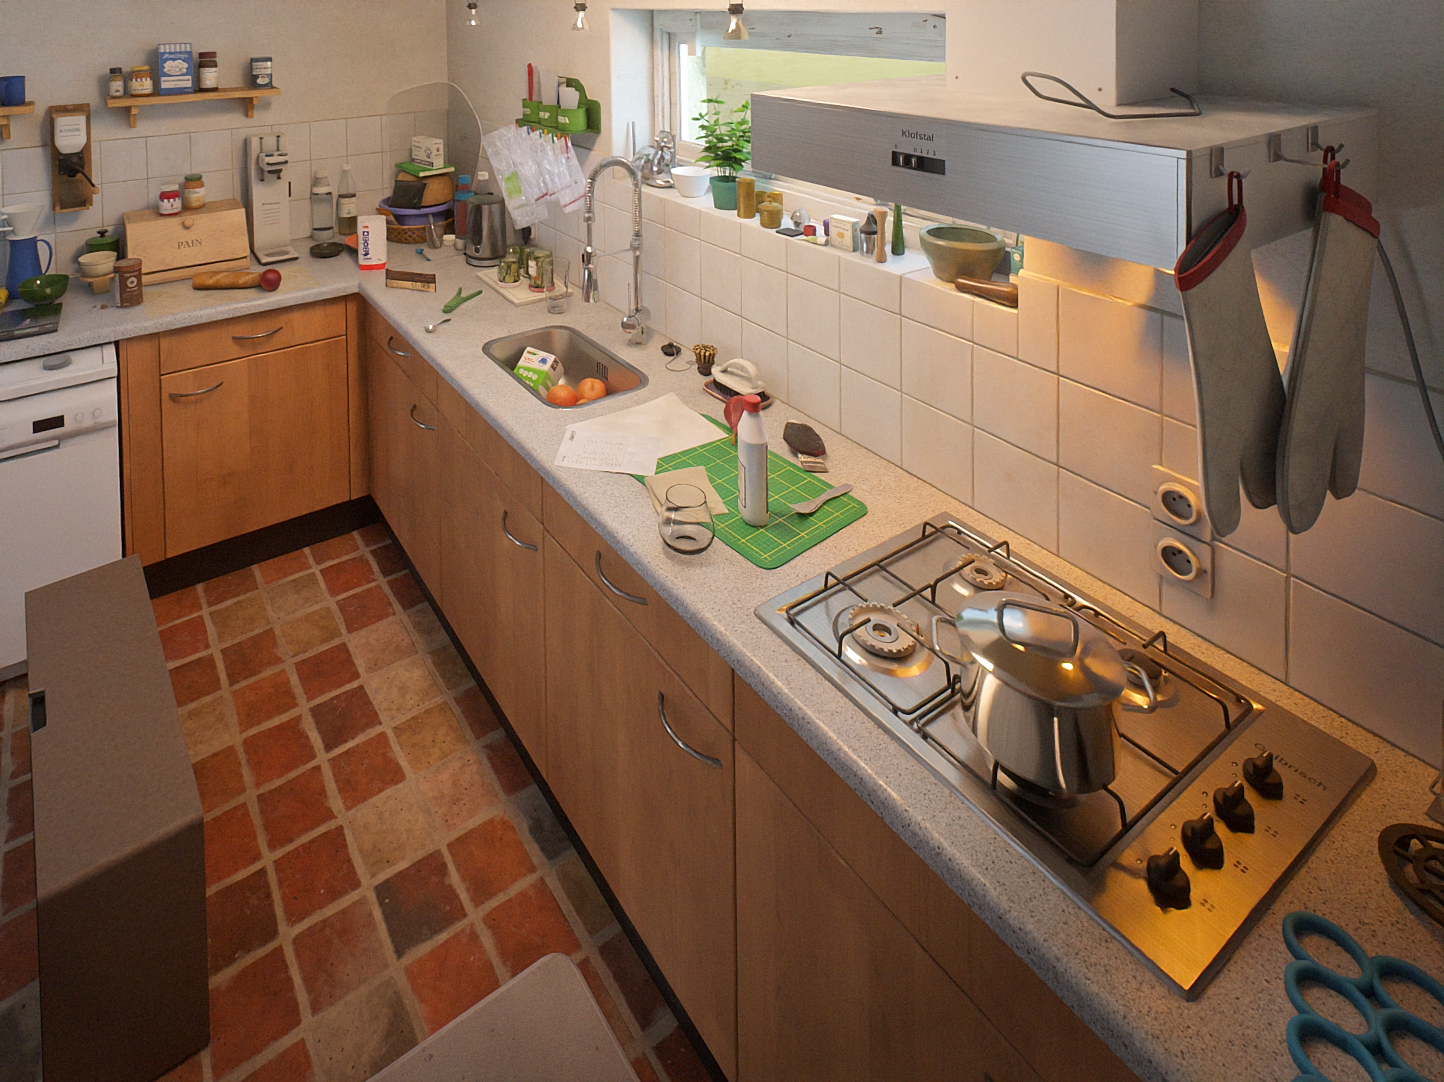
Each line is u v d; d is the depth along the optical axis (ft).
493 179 10.862
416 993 5.214
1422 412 3.383
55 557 7.553
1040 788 3.301
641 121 8.666
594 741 5.468
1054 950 2.776
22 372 7.641
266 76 10.508
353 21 11.475
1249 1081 2.433
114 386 7.739
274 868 5.980
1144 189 2.788
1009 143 3.186
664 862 4.829
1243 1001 2.624
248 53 10.797
